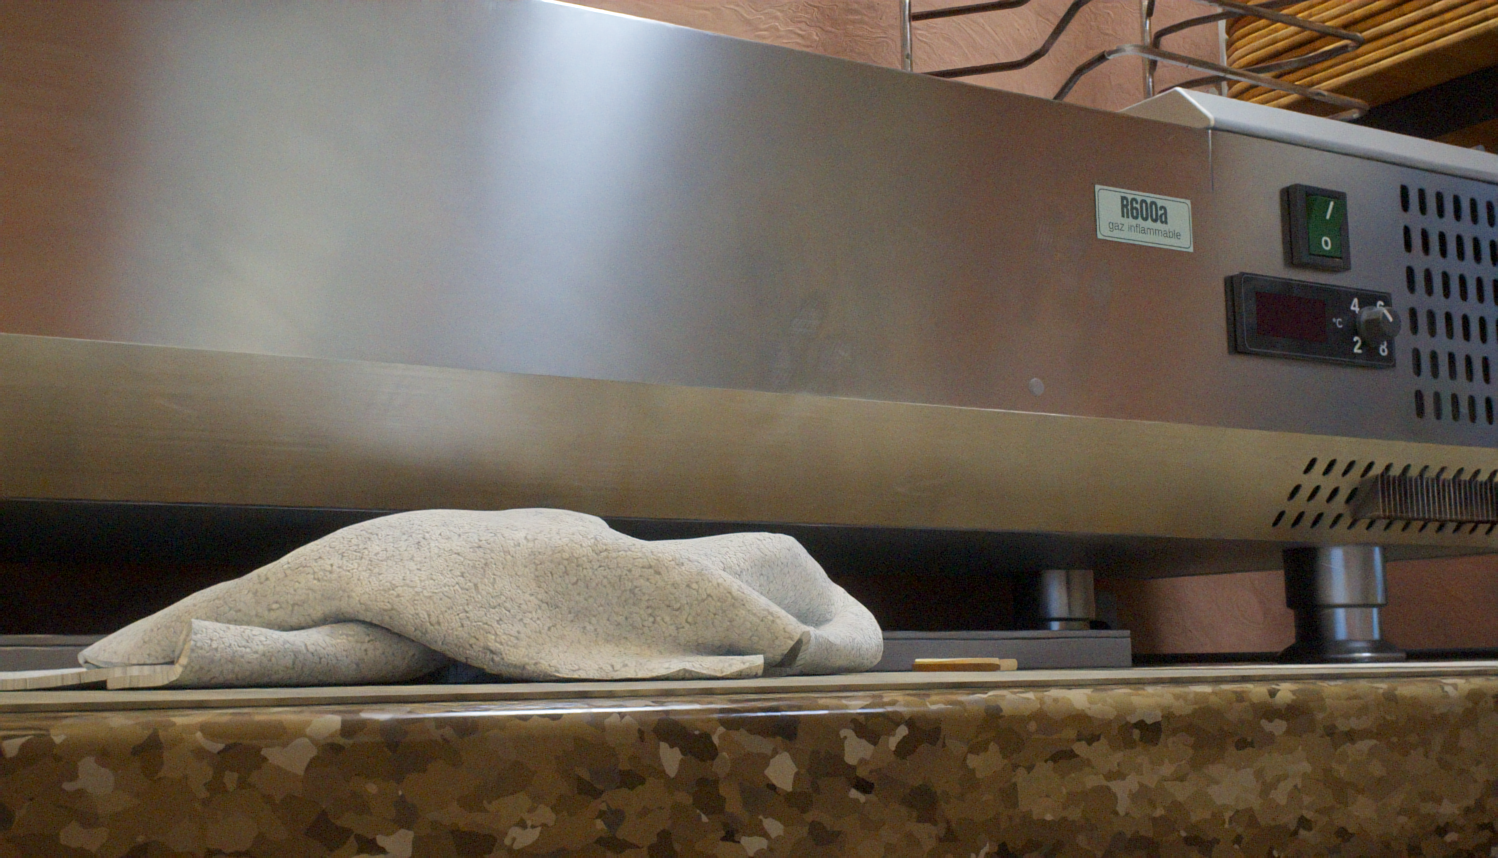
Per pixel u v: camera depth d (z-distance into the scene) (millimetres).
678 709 194
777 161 726
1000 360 774
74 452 598
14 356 568
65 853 159
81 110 583
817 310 727
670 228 695
